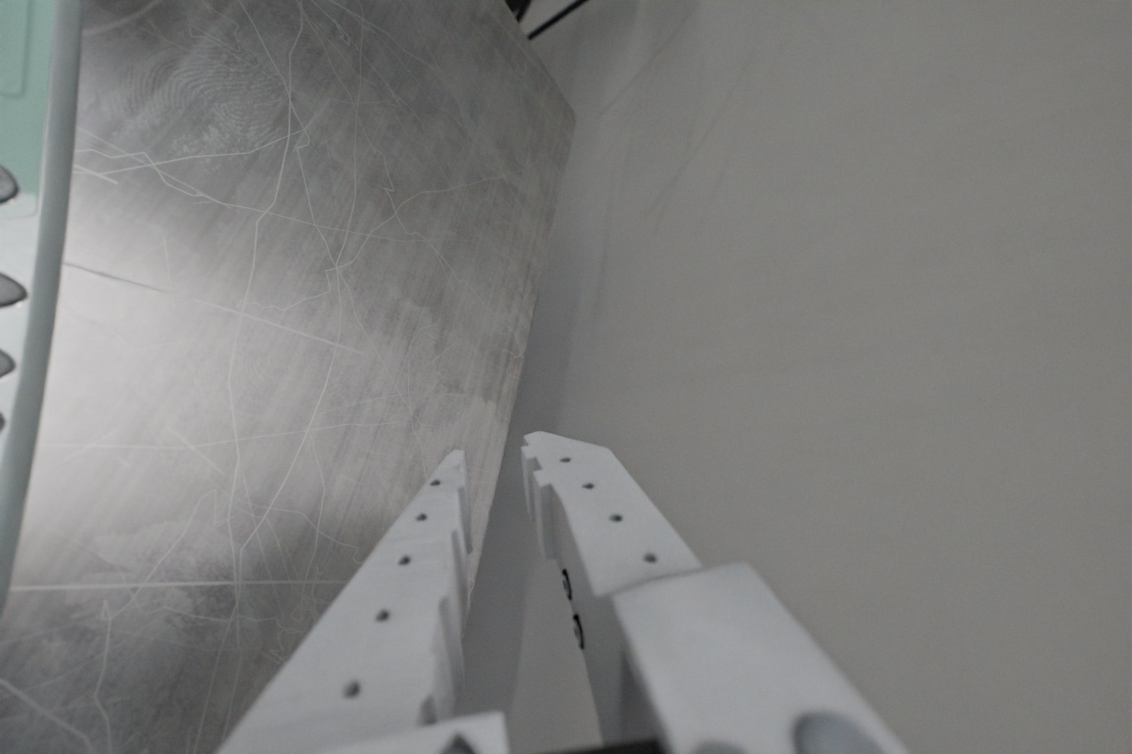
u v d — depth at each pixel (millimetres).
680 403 257
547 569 253
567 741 211
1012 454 179
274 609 121
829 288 244
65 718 95
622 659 62
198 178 126
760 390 237
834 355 226
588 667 86
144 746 101
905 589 176
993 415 186
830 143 288
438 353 174
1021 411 183
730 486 222
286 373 132
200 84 131
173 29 130
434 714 65
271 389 129
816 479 206
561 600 241
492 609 260
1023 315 197
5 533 76
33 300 82
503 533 280
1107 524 160
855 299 234
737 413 237
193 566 111
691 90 388
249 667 116
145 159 119
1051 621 157
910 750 159
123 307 110
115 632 101
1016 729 151
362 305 154
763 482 216
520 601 253
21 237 82
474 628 261
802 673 53
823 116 301
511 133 235
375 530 143
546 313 355
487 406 188
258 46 146
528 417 314
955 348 203
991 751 151
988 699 156
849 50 315
